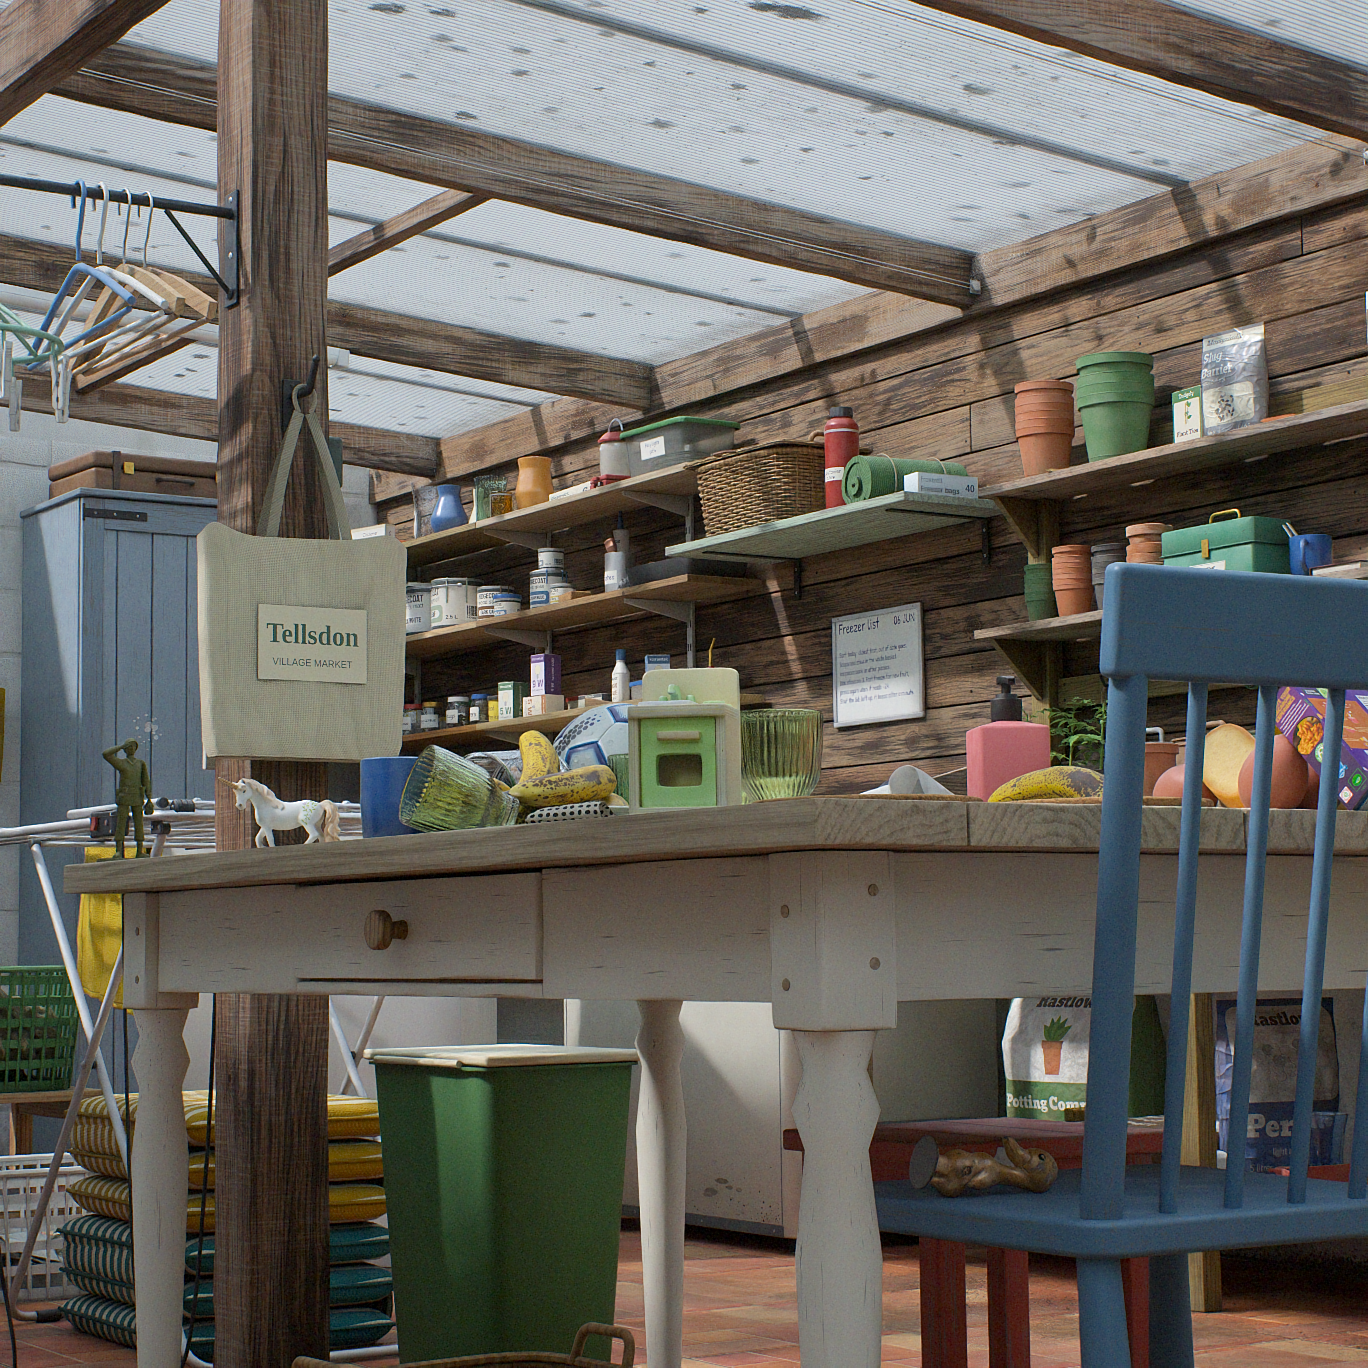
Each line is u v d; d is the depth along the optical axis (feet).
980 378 20.737
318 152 12.376
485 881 8.037
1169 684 18.692
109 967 17.773
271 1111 11.832
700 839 6.731
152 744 25.829
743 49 16.668
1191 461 18.307
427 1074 11.942
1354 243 17.595
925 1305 8.672
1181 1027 6.611
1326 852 6.804
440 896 8.265
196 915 9.853
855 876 6.630
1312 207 17.817
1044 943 7.012
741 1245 19.339
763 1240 19.646
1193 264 18.841
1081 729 19.610
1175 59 15.663
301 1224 11.863
